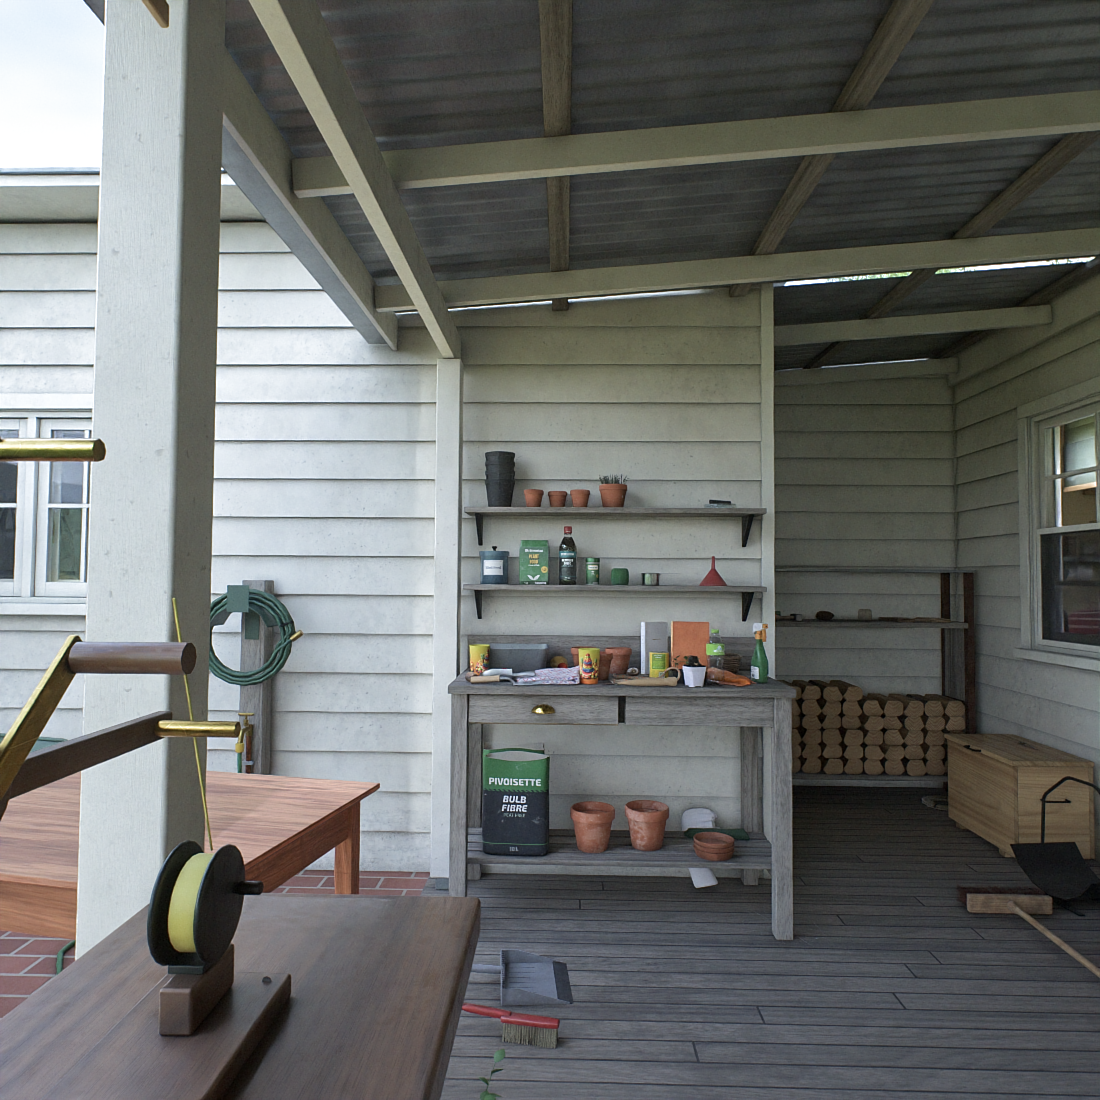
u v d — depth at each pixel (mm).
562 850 2895
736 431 3346
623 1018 2209
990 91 2067
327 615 3367
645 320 3375
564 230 2606
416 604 3364
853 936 2731
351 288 2673
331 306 3425
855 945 2663
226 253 3457
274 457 3404
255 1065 523
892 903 3013
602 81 1893
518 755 2956
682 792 3286
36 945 2619
